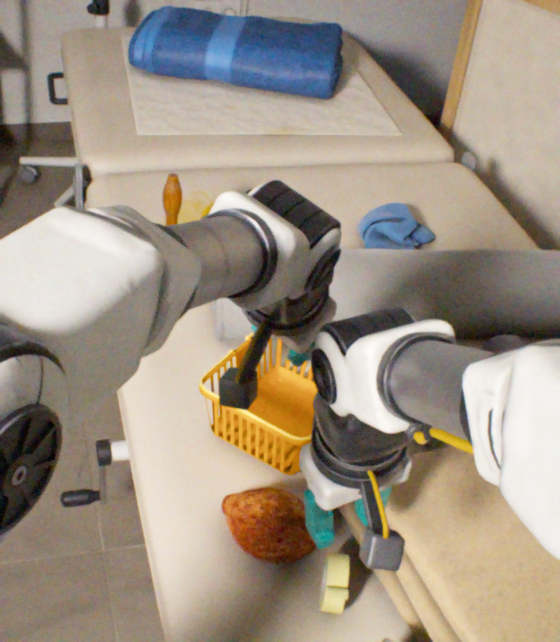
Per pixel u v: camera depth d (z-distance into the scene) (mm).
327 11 2899
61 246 354
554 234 1864
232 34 1697
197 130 1545
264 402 1011
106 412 1946
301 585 821
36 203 2601
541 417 322
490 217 1416
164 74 1703
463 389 380
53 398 305
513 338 1066
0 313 313
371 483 602
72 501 1423
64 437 326
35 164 2649
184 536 853
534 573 746
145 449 948
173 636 782
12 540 1644
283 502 808
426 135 1636
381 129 1632
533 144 1818
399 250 1178
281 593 811
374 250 1166
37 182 2698
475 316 1123
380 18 2965
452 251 1186
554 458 312
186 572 822
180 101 1635
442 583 729
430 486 816
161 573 833
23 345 292
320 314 653
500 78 1815
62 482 1773
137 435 968
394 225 1285
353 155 1556
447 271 1137
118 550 1657
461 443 440
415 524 776
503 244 1356
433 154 1598
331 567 775
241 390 632
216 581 814
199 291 433
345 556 791
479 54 1830
